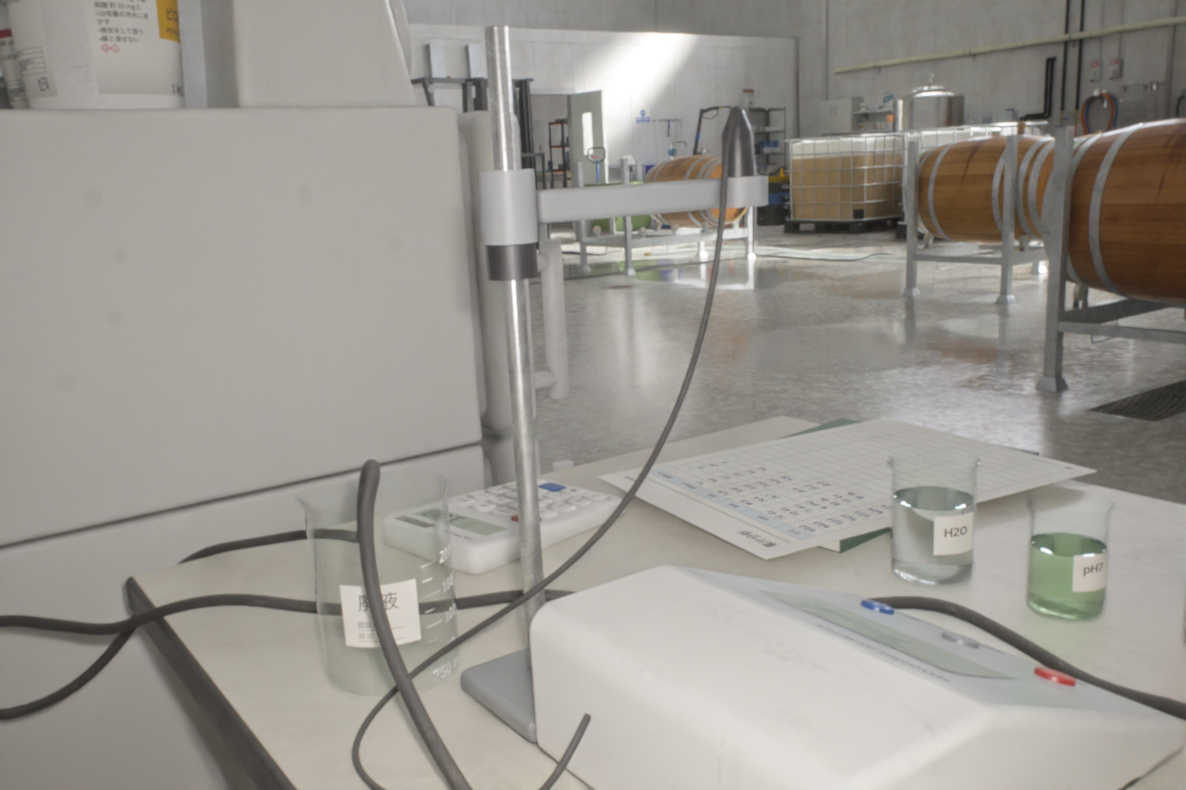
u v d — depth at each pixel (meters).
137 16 0.808
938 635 0.476
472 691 0.491
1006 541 0.671
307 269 0.860
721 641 0.393
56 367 0.763
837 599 0.509
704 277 8.902
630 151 17.370
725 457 0.858
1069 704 0.383
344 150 0.863
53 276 0.753
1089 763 0.376
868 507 0.719
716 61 18.138
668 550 0.685
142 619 0.619
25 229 0.739
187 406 0.821
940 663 0.395
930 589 0.604
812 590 0.518
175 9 0.849
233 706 0.512
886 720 0.333
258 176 0.826
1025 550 0.655
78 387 0.774
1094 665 0.507
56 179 0.745
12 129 0.725
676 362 5.171
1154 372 4.397
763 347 5.457
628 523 0.741
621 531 0.726
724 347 5.517
